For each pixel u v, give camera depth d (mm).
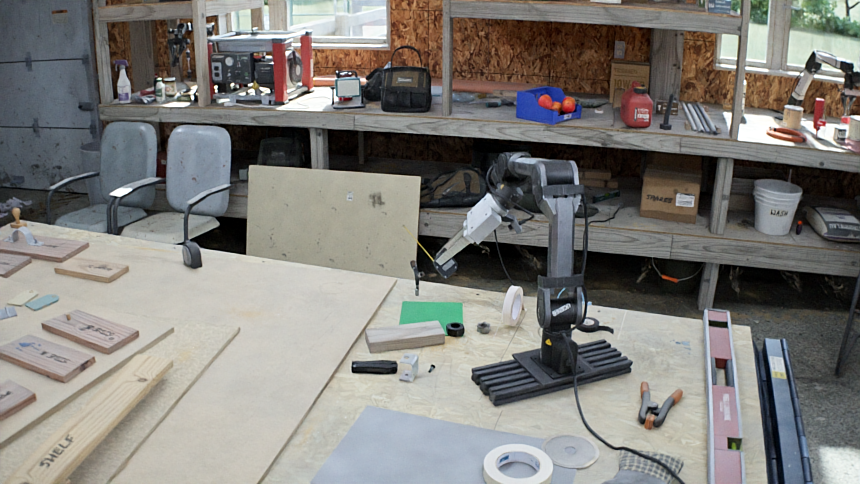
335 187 4301
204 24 4224
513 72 4822
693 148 3671
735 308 4027
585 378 1581
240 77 4330
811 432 2887
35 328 1727
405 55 4973
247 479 1271
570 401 1523
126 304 1922
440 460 1343
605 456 1345
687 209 3976
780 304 4058
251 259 2245
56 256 2184
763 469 1275
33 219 5489
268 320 1846
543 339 1570
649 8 3498
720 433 1345
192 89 4740
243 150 5510
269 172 4397
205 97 4344
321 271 2130
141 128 4410
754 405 1477
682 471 1290
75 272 2078
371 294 1988
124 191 4086
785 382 1604
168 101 4520
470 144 5075
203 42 4241
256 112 4255
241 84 4775
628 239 3949
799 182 4544
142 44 5399
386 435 1417
